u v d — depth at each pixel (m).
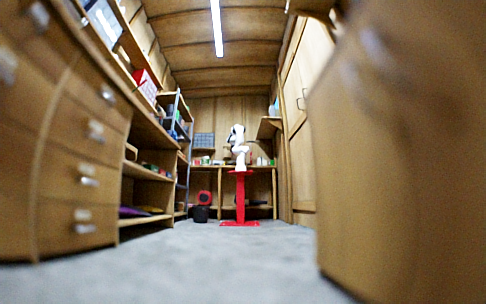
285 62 2.335
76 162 0.529
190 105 3.771
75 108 0.510
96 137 0.621
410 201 0.201
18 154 0.244
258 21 2.036
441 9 0.073
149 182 1.779
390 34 0.208
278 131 2.946
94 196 0.628
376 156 0.303
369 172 0.325
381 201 0.276
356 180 0.373
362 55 0.314
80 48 0.464
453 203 0.108
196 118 3.676
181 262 0.703
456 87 0.099
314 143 0.640
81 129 0.557
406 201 0.208
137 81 1.587
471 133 0.083
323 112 0.557
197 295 0.414
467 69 0.071
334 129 0.488
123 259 0.595
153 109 1.911
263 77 3.276
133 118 1.142
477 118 0.071
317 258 0.532
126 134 0.924
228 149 3.286
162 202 1.720
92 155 0.633
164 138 1.555
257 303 0.377
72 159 0.506
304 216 1.676
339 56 0.415
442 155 0.138
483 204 0.054
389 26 0.203
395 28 0.190
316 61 1.349
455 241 0.086
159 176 1.431
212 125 3.629
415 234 0.171
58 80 0.392
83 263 0.418
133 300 0.312
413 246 0.167
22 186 0.252
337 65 0.434
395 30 0.192
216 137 3.552
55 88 0.385
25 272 0.154
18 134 0.243
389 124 0.260
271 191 3.245
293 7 0.910
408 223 0.193
